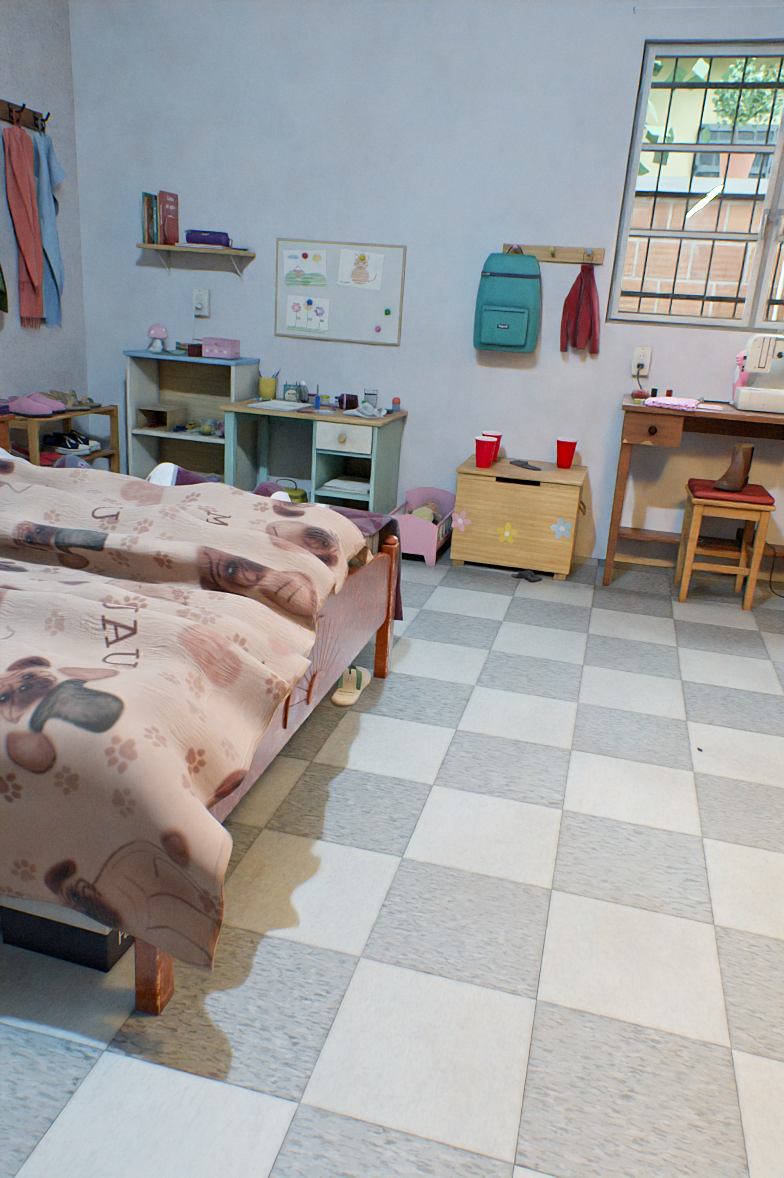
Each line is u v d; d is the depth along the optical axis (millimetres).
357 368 4135
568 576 3803
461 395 4053
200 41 3907
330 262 4017
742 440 3818
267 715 1472
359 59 3771
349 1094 1287
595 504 4043
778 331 3715
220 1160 1182
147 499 2222
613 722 2487
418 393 4098
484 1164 1202
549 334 3887
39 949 1507
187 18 3894
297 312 4116
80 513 1990
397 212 3901
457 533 3789
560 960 1574
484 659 2859
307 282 4067
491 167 3760
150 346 4355
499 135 3719
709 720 2544
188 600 1713
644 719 2520
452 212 3846
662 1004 1495
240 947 1551
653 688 2731
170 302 4267
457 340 3989
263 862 1779
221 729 1421
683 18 3457
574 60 3581
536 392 3968
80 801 1290
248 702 1474
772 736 2475
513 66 3638
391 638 2641
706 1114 1301
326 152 3905
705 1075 1366
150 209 4033
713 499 3428
